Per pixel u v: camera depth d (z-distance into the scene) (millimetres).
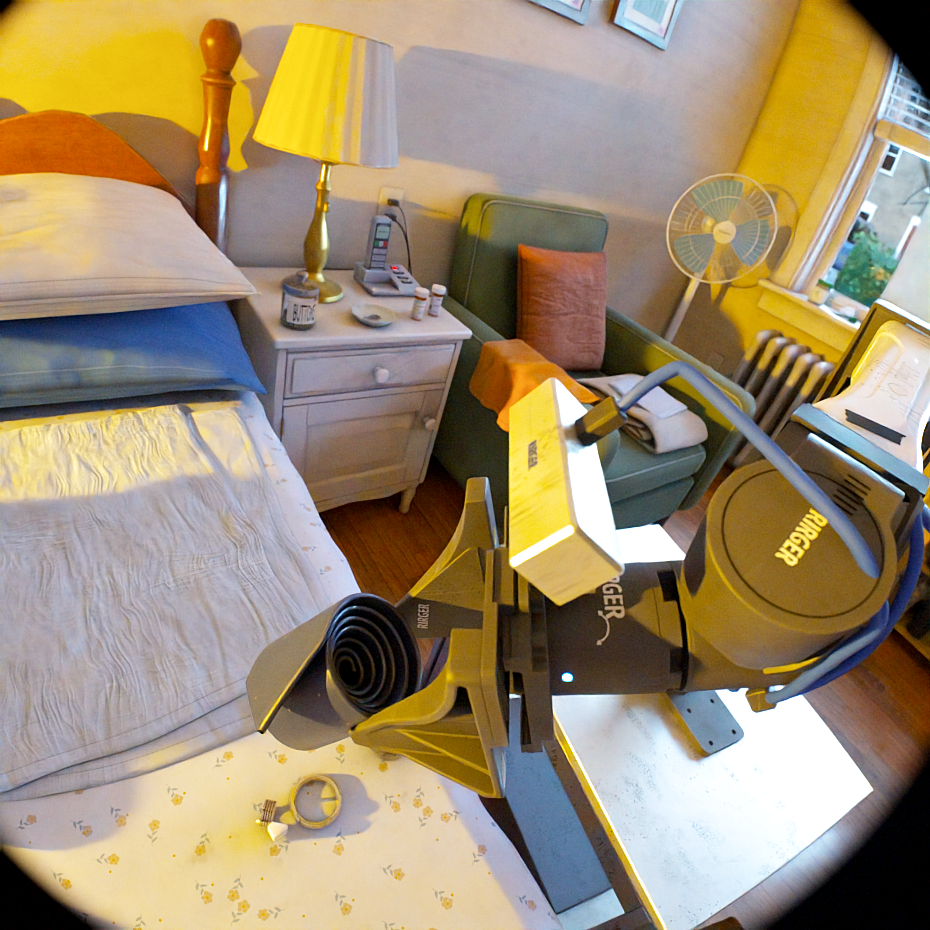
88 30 833
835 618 131
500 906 361
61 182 759
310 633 257
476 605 284
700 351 2348
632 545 782
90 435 678
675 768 500
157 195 860
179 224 771
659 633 200
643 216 1935
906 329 326
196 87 995
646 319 2352
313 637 251
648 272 2155
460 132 1362
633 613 205
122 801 359
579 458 176
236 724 433
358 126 923
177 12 895
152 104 971
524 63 1330
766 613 137
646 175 1815
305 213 1278
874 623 139
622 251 1990
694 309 2343
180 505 619
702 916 380
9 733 368
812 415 241
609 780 479
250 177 1160
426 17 1138
